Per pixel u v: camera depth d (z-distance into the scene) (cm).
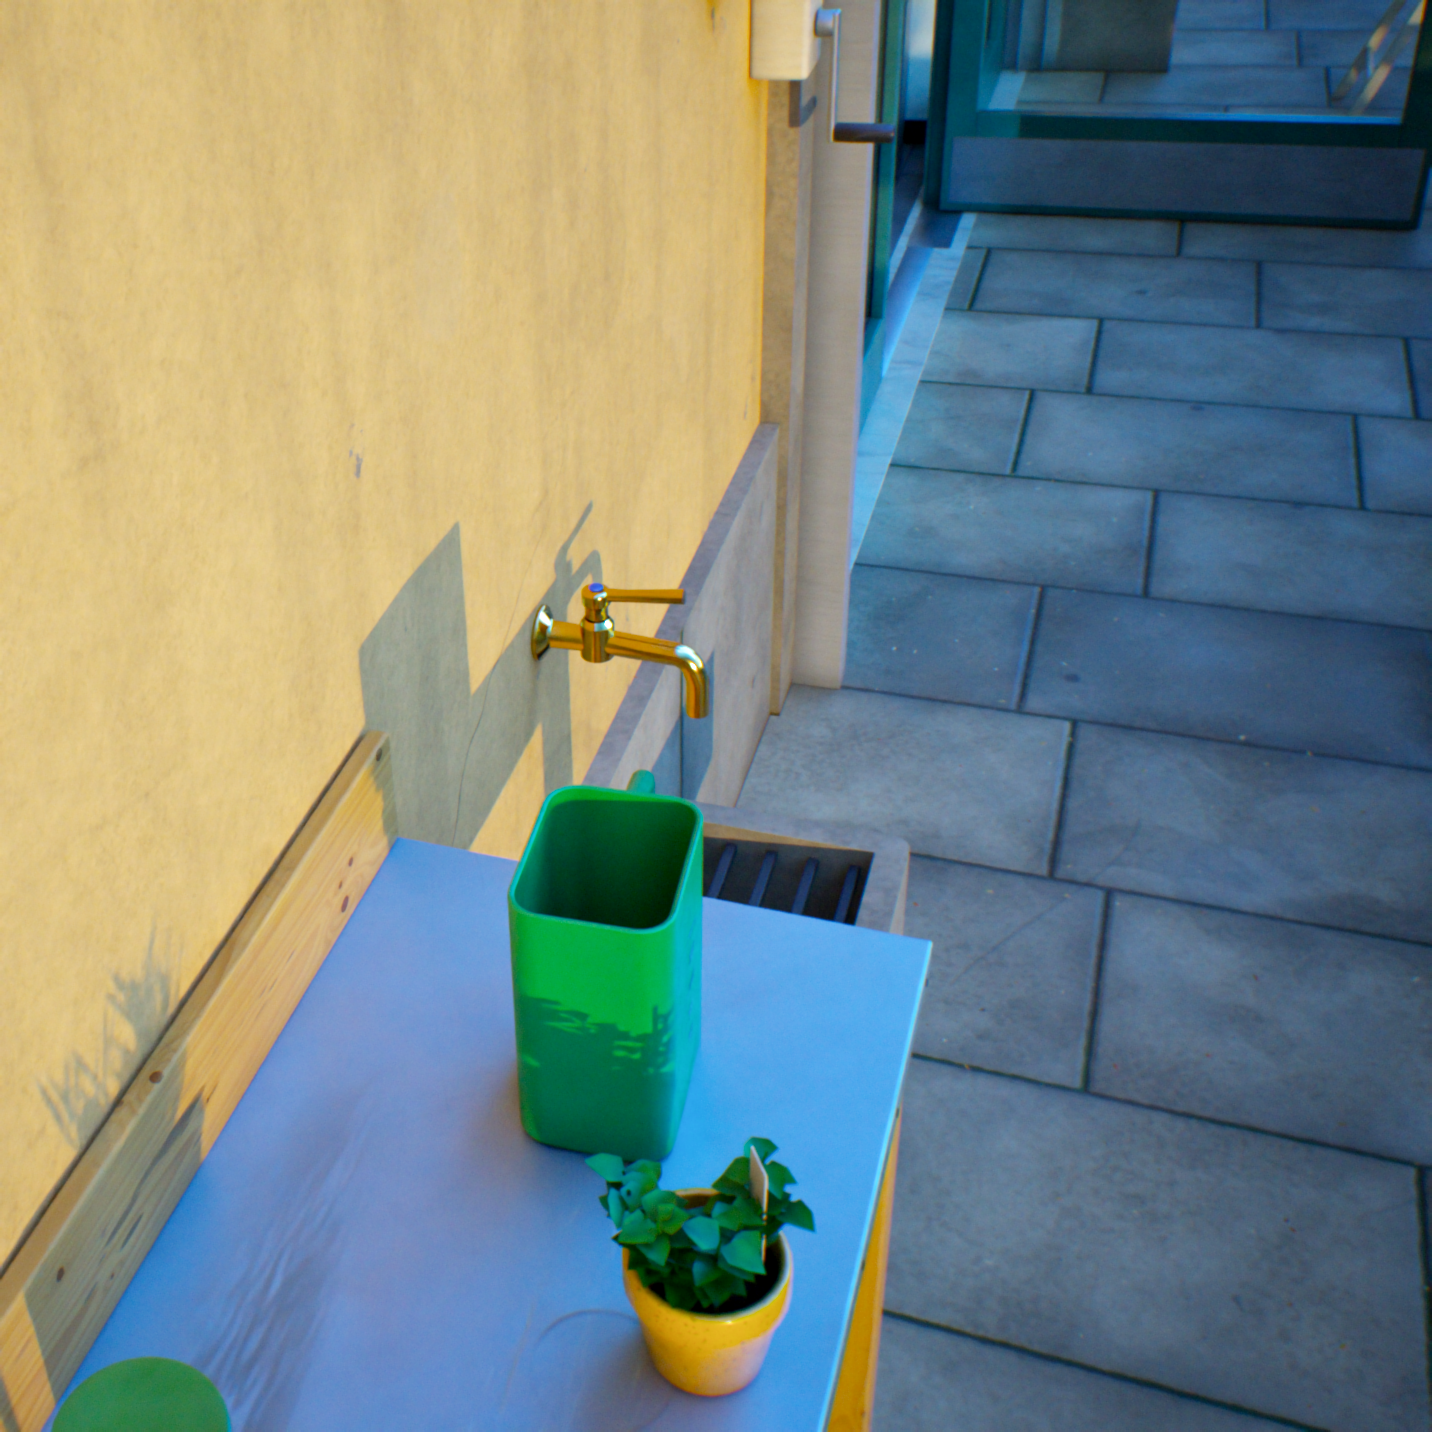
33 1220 102.7
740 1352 95.9
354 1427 100.1
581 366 181.1
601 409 190.0
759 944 128.5
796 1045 120.0
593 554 194.5
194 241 105.1
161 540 106.2
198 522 110.2
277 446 119.0
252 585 118.2
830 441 278.7
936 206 477.4
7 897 95.8
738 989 125.0
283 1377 103.3
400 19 128.3
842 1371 145.2
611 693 209.7
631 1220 93.1
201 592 111.7
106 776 103.8
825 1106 115.3
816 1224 107.8
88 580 99.2
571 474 182.8
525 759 181.0
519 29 151.5
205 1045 115.5
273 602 121.5
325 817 130.5
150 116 98.8
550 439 174.7
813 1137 113.3
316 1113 120.1
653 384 209.0
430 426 144.4
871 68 248.4
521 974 108.6
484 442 156.9
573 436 181.7
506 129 151.7
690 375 225.6
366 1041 125.1
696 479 236.5
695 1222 92.8
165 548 106.8
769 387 267.8
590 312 181.6
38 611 95.0
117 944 107.7
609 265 185.7
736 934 129.6
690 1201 101.1
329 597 130.2
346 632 133.9
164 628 107.9
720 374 241.7
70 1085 104.6
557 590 183.6
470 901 136.1
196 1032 114.0
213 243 107.3
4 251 87.9
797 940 128.4
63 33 90.1
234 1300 108.2
